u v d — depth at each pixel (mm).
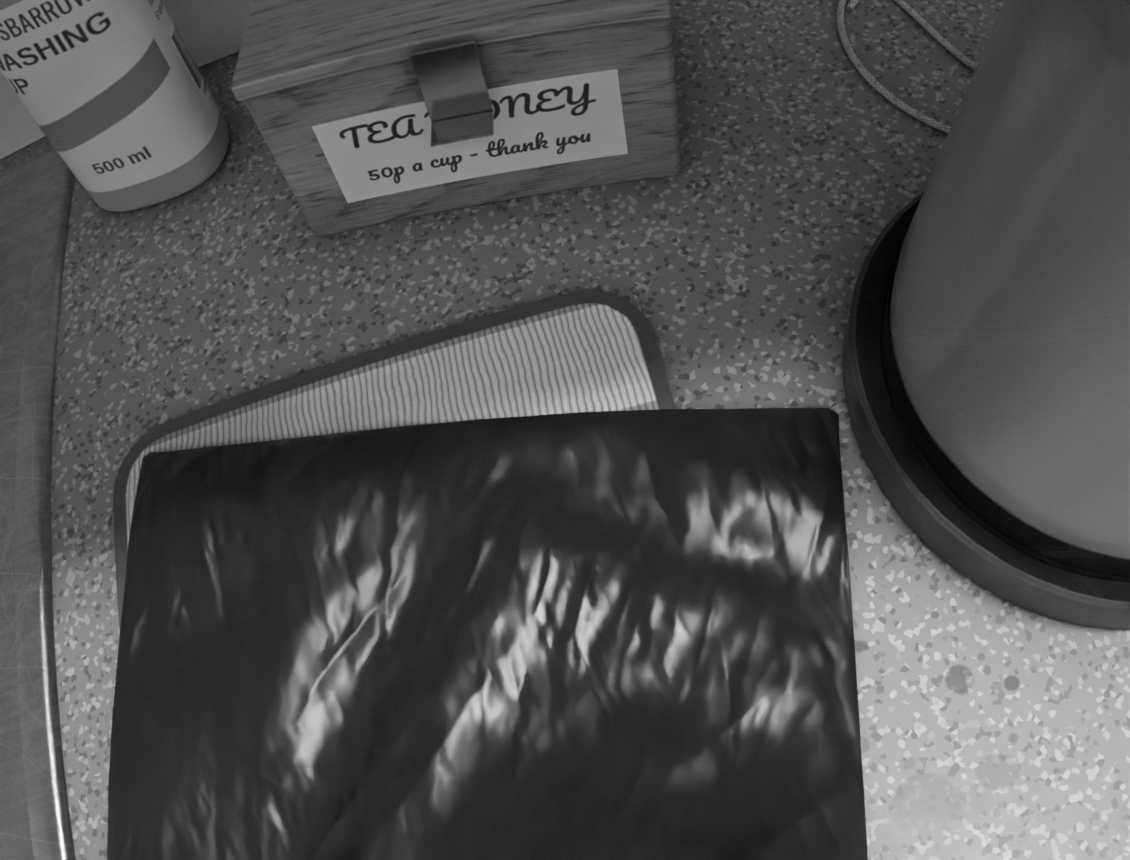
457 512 331
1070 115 184
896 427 326
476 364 352
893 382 322
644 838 278
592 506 331
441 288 365
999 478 290
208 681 313
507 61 307
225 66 412
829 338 356
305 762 307
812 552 328
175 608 322
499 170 359
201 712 310
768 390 350
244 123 398
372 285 367
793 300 361
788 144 384
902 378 314
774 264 366
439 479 335
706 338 356
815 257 367
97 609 329
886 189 377
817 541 328
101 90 312
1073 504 278
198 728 308
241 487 328
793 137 385
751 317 359
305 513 325
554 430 339
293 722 309
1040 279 222
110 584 332
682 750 302
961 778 310
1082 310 218
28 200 390
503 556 320
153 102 332
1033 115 197
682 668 313
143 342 363
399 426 342
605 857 274
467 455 337
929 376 291
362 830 294
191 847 298
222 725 308
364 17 292
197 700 311
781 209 374
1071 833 304
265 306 366
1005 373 255
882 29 407
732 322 358
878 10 411
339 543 323
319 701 312
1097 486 266
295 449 335
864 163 381
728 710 309
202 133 365
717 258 367
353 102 310
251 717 308
